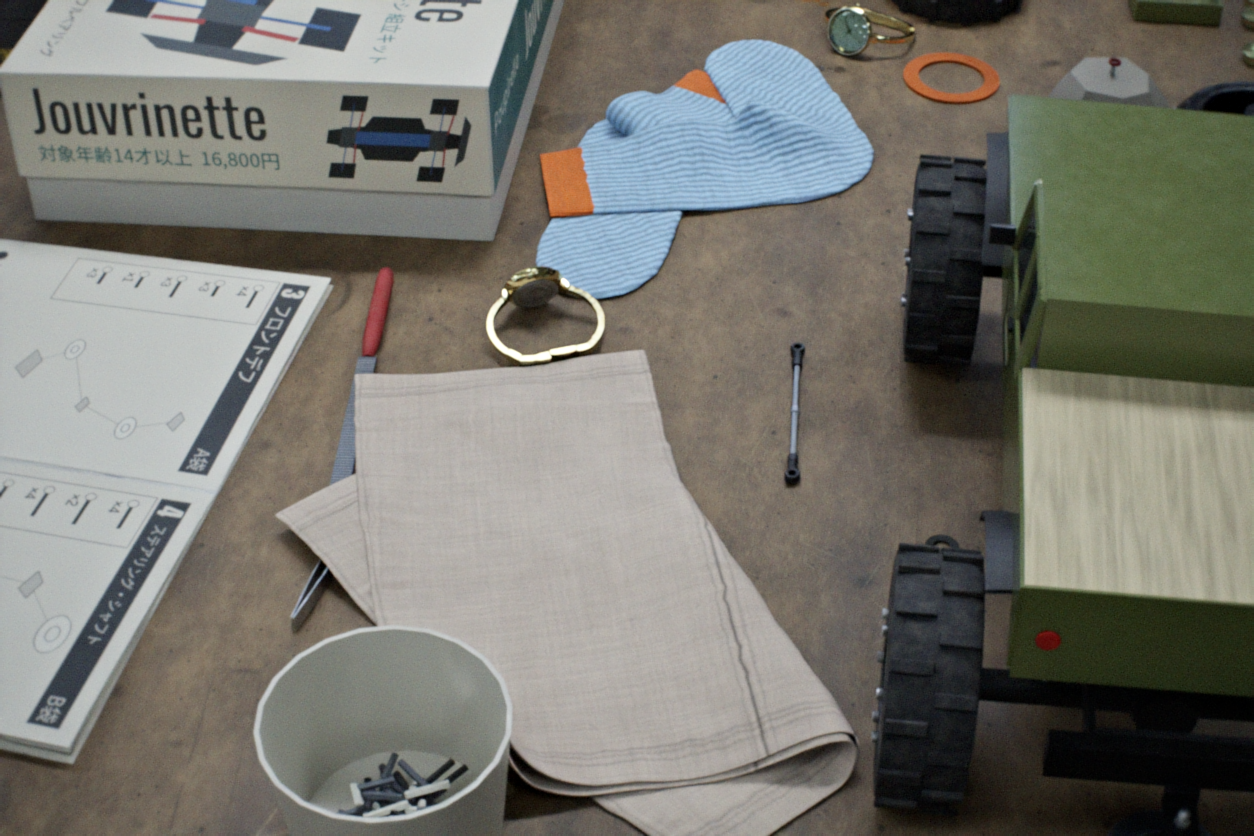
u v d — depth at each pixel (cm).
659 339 106.8
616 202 115.8
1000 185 96.2
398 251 113.6
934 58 130.2
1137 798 81.5
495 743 80.2
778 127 119.2
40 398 102.9
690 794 82.0
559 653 88.2
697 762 83.0
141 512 95.9
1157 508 73.3
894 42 130.0
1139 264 79.5
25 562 92.8
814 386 103.5
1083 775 72.8
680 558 91.0
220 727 85.4
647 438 100.0
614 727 84.7
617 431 100.3
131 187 114.6
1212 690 72.1
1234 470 74.9
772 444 99.9
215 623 90.4
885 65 129.9
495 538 94.1
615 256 112.2
